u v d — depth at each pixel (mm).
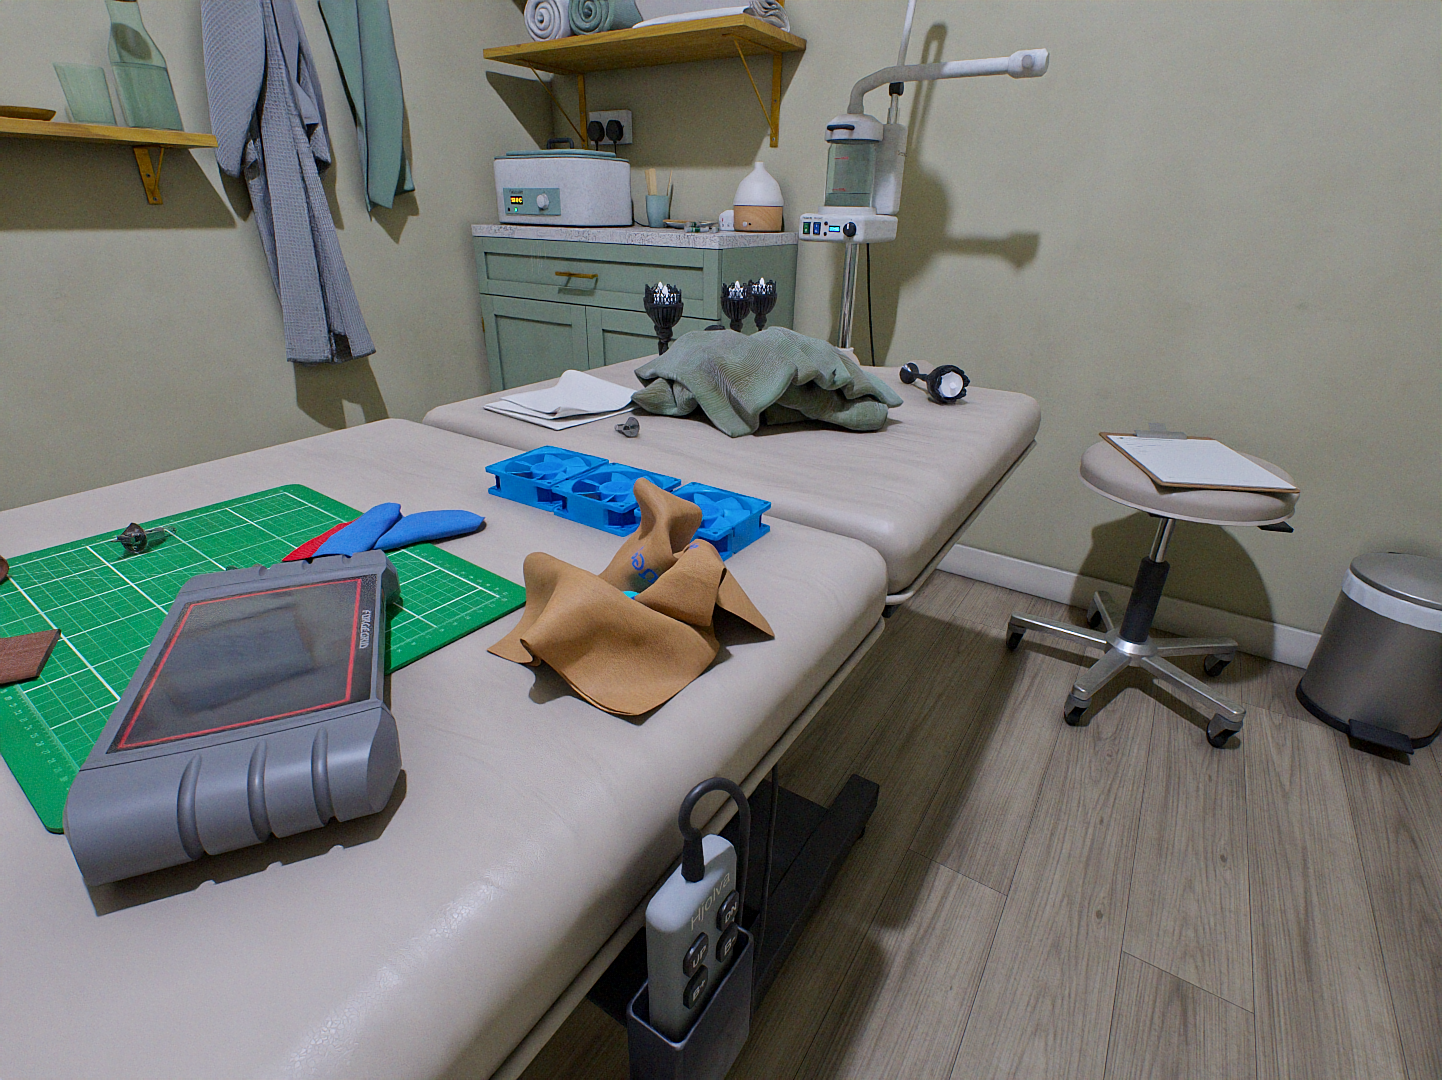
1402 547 1454
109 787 282
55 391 1396
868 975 949
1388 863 1131
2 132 1156
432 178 1945
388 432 862
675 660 418
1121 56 1429
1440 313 1308
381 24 1631
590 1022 888
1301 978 957
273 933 272
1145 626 1460
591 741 372
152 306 1493
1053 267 1623
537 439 869
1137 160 1472
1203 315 1502
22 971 257
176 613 403
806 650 483
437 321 2065
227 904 282
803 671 480
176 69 1432
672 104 1996
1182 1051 870
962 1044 873
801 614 500
